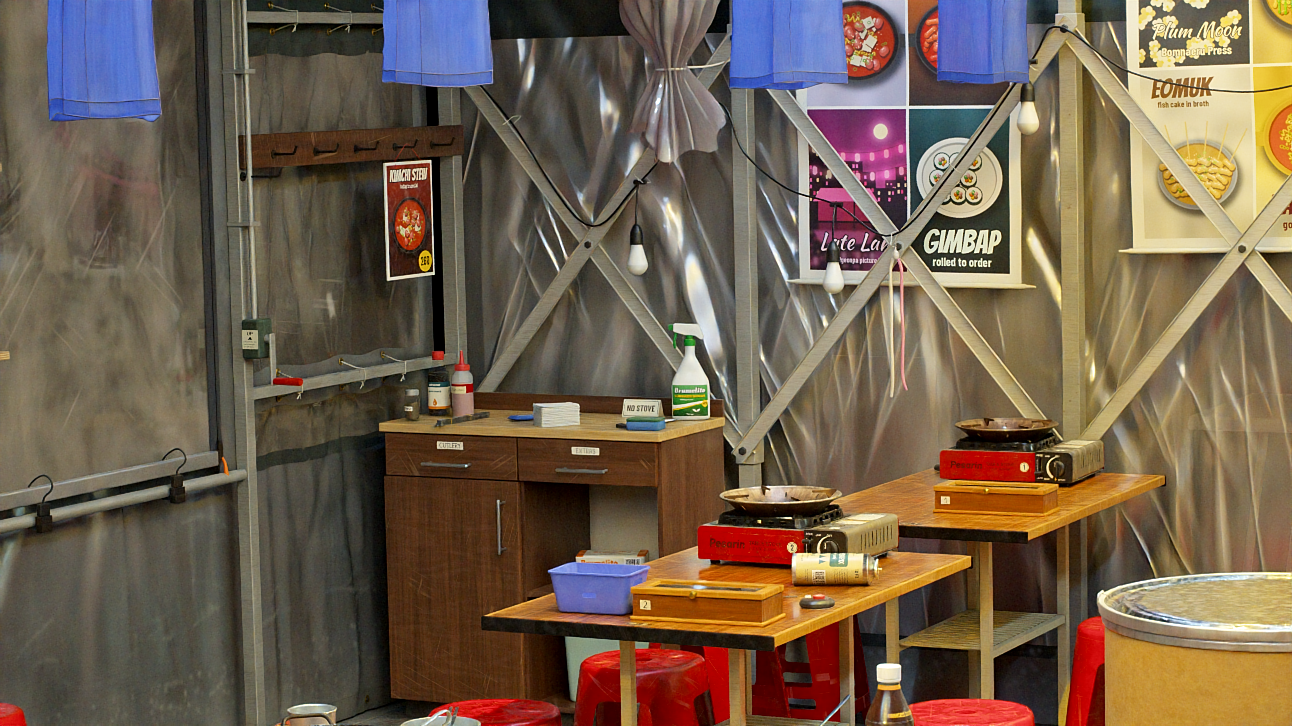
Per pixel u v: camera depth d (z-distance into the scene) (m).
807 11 6.499
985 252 8.332
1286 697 4.949
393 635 8.716
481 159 11.064
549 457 8.426
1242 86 7.962
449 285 9.060
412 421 8.681
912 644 7.603
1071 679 7.460
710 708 7.247
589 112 10.469
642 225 9.152
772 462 9.027
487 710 6.635
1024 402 8.257
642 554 8.583
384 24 5.275
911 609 8.850
